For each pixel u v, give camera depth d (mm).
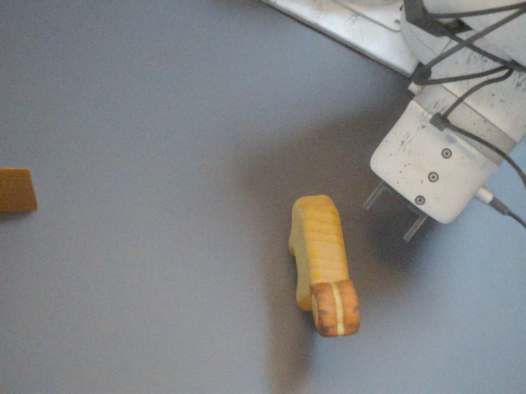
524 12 741
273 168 1047
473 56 879
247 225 1028
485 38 874
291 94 1071
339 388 988
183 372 984
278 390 984
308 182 1045
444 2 818
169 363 985
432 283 1023
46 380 973
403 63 1077
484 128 879
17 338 983
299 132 1060
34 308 992
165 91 1064
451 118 881
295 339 999
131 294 1002
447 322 1012
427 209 904
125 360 983
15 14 1079
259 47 1084
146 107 1057
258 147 1052
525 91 875
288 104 1068
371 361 997
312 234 939
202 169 1042
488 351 1007
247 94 1068
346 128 1064
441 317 1014
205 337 994
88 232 1017
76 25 1079
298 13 1087
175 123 1054
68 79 1061
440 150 895
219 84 1069
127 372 980
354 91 1076
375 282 1020
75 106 1053
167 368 984
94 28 1079
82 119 1050
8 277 999
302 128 1061
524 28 779
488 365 1003
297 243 976
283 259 1021
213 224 1027
